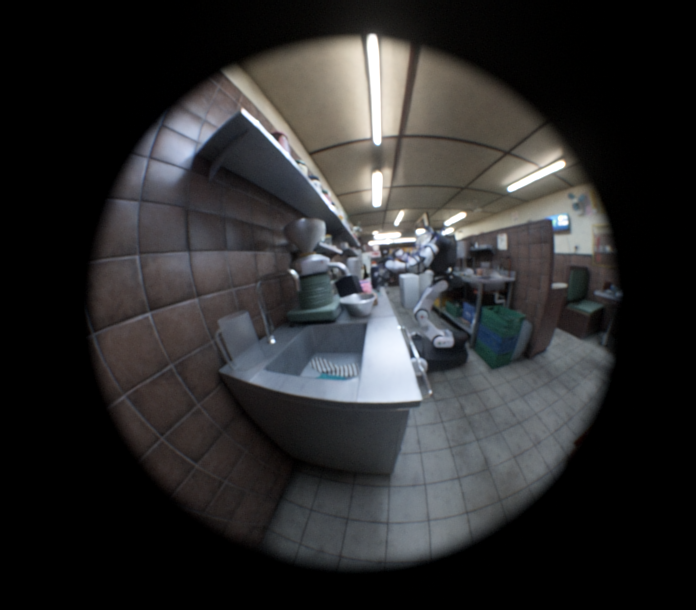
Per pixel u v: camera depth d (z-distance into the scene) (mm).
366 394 243
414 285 2964
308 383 288
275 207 667
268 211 610
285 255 792
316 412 263
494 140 495
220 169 271
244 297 486
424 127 668
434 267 1039
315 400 247
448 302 2011
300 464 513
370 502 294
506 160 677
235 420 317
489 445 374
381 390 247
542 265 606
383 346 405
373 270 1365
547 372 521
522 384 607
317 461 442
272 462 374
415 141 891
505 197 1559
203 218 273
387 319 606
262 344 502
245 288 493
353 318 681
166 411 115
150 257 131
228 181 328
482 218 3138
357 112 566
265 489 251
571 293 626
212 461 157
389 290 5647
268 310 629
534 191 919
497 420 490
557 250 981
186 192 184
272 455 396
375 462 343
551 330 646
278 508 222
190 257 254
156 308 156
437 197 2292
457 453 430
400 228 5106
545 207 941
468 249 1655
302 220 551
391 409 223
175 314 211
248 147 249
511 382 690
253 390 292
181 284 231
